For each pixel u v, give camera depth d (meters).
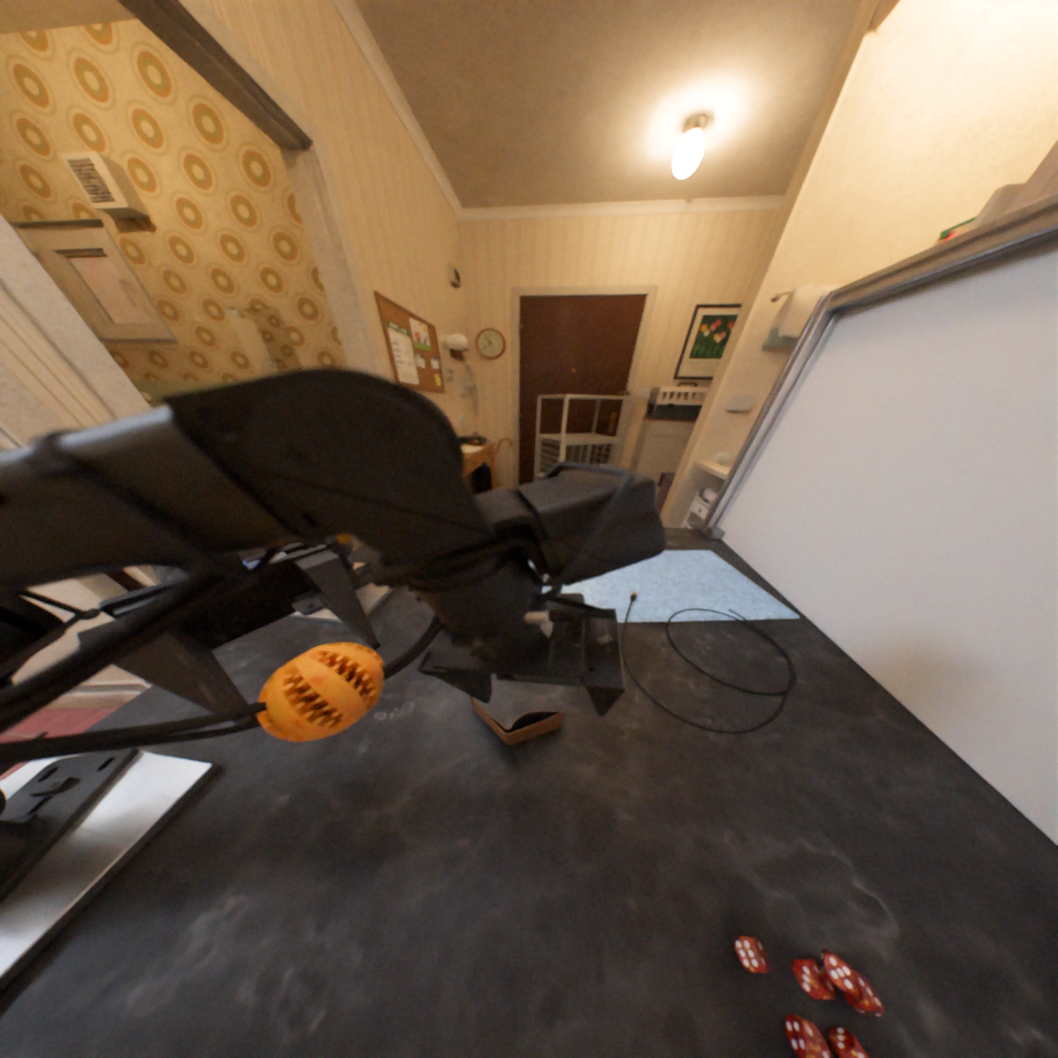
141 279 1.388
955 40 0.688
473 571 0.121
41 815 0.259
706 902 0.234
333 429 0.069
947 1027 0.188
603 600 0.589
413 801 0.290
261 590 0.206
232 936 0.215
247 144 1.081
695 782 0.309
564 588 0.625
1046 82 0.709
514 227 1.878
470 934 0.218
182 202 1.201
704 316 2.051
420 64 1.046
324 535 0.093
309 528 0.090
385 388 0.072
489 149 1.392
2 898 0.220
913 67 0.715
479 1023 0.187
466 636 0.149
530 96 1.148
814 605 0.544
